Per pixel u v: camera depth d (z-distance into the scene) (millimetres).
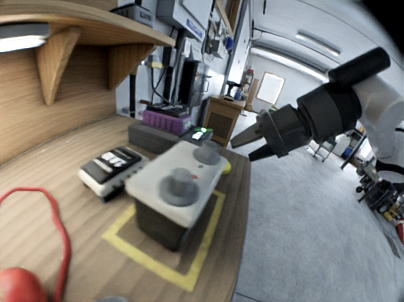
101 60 333
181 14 396
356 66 69
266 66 5270
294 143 198
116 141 342
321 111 131
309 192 1902
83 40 208
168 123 295
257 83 5973
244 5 1152
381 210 1823
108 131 381
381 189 1855
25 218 148
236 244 182
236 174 311
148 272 141
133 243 164
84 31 149
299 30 1668
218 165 157
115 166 201
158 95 689
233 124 1469
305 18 1176
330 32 1098
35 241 131
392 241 1139
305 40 1928
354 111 99
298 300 728
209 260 161
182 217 102
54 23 90
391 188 1399
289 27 1761
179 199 107
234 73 2651
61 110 308
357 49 939
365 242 1160
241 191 269
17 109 199
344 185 2534
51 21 82
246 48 2965
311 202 1706
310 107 141
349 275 818
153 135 291
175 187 104
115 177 199
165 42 255
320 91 128
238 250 175
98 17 113
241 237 191
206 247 172
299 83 4927
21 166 221
